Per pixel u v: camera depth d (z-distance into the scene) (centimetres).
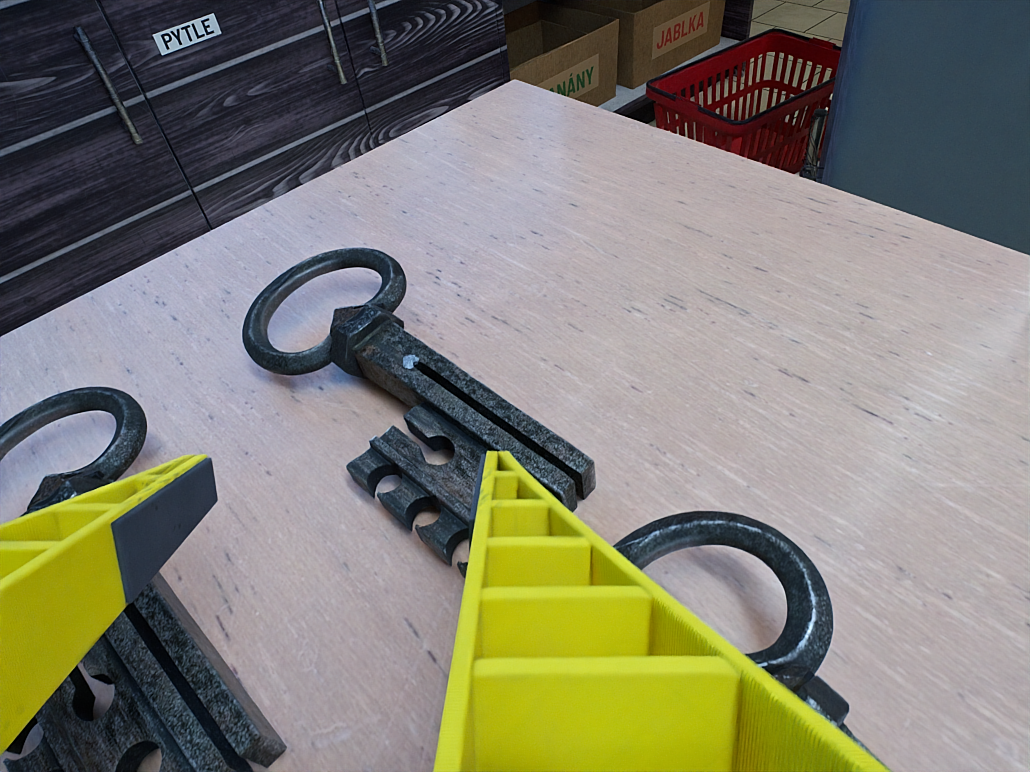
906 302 20.6
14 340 24.1
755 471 17.0
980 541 15.1
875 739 12.7
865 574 14.9
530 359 20.6
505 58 147.8
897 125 97.6
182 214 117.7
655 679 6.1
